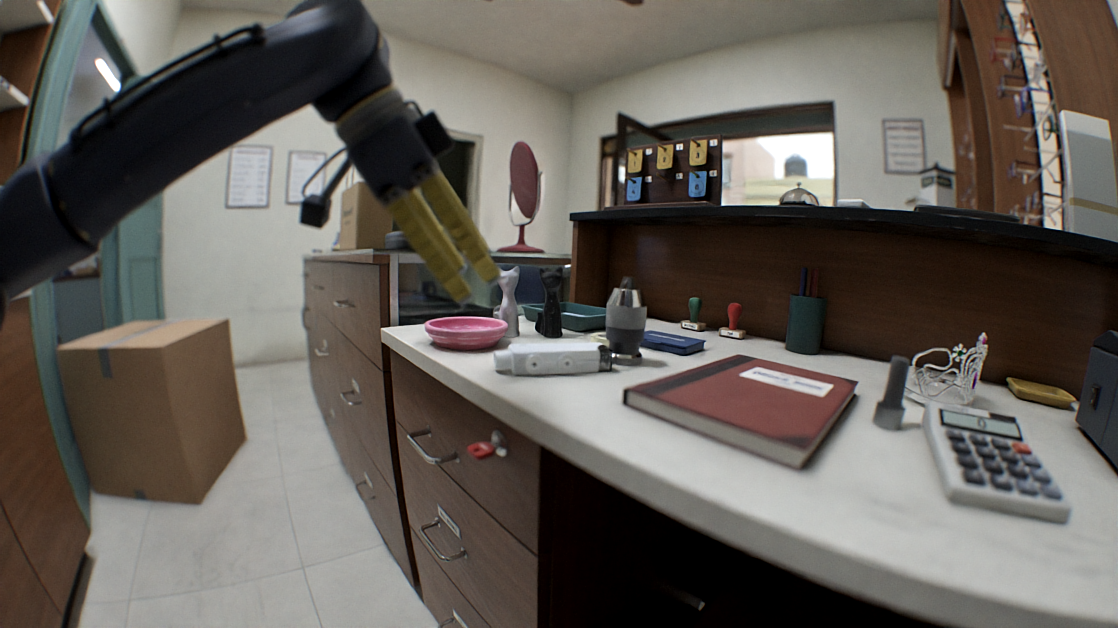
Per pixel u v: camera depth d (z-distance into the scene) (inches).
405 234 10.98
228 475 46.18
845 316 23.21
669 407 12.16
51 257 3.90
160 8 43.45
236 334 96.89
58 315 41.88
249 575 29.35
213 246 87.92
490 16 106.72
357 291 32.48
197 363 42.70
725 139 123.49
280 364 106.21
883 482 7.62
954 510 5.76
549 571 15.20
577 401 13.81
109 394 29.58
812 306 21.89
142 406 32.41
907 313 19.82
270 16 80.71
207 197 83.67
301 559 34.56
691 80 127.50
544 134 168.54
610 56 134.46
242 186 90.75
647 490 9.22
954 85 49.83
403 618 30.14
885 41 73.84
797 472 8.68
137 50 40.64
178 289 81.48
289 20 7.20
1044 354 12.25
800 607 15.34
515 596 16.29
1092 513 3.08
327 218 12.13
